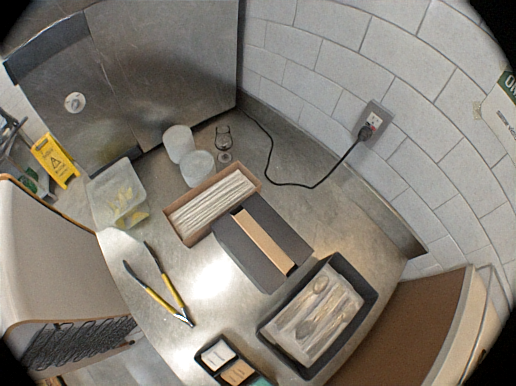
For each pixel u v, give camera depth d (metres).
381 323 0.422
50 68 0.173
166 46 0.347
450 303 0.225
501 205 0.144
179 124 0.579
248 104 0.677
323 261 0.372
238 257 0.317
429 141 0.274
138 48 0.302
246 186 0.485
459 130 0.199
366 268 0.423
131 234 0.432
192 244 0.423
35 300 0.164
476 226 0.218
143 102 0.425
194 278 0.395
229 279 0.401
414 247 0.395
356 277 0.343
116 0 0.175
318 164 0.577
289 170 0.576
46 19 0.092
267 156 0.599
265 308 0.370
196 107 0.576
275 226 0.352
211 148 0.603
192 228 0.408
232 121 0.682
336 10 0.255
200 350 0.289
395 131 0.338
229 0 0.331
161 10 0.260
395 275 0.408
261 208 0.370
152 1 0.228
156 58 0.355
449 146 0.234
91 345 0.398
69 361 0.298
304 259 0.321
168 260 0.410
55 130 0.269
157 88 0.425
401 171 0.375
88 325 0.360
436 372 0.111
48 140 1.049
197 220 0.427
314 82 0.442
